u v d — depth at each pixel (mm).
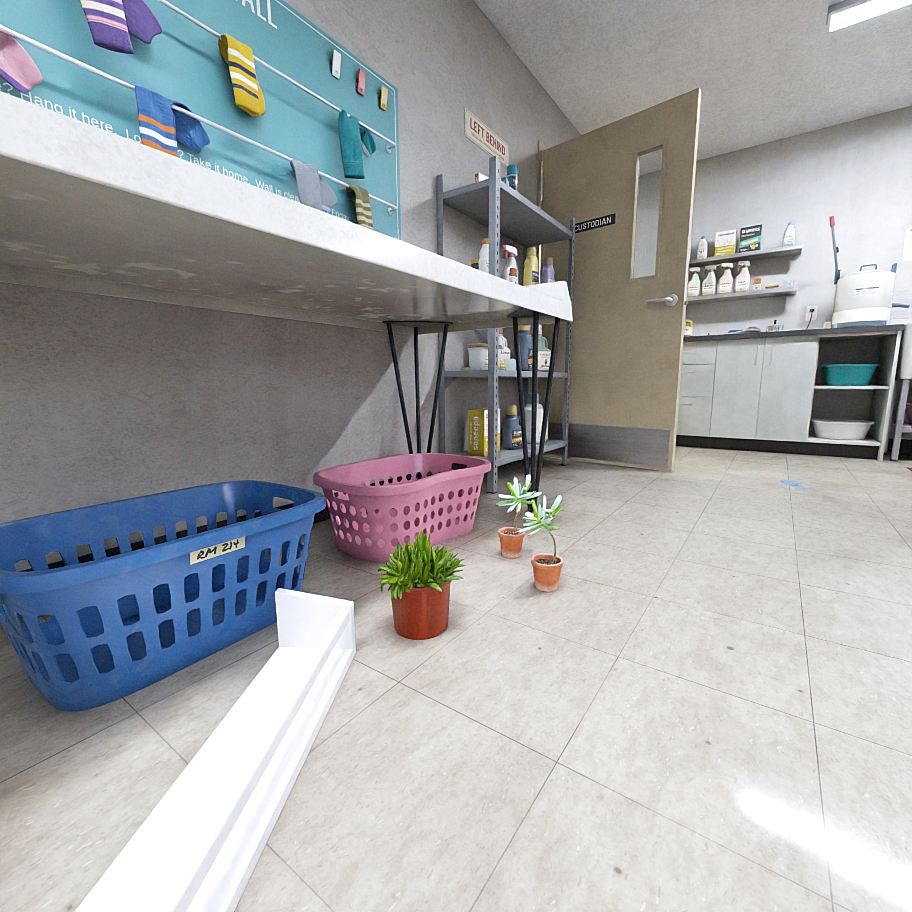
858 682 807
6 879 492
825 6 2315
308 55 1534
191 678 828
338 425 1803
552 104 3067
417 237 2084
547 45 2573
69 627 695
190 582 1149
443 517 1512
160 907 375
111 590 719
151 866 487
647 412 2730
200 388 1359
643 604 1095
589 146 2770
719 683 807
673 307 2561
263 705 730
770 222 3683
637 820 555
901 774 618
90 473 1157
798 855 513
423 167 2076
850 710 739
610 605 1091
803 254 3590
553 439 3189
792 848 521
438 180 2145
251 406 1497
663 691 786
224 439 1433
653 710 741
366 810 570
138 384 1227
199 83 1268
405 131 1962
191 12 1236
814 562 1345
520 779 613
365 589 1183
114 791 598
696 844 526
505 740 680
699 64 2733
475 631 980
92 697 747
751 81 2890
